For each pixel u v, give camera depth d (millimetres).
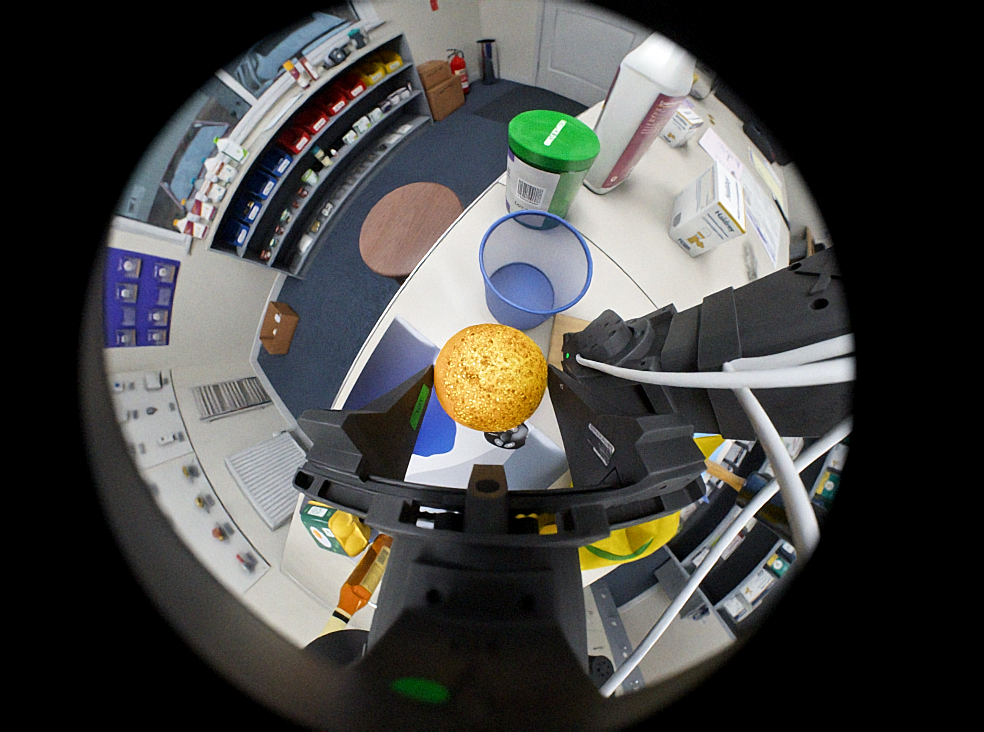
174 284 428
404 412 94
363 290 1238
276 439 1108
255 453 886
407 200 418
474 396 104
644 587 1171
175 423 491
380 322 245
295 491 941
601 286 196
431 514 65
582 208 185
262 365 1521
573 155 88
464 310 225
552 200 142
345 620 119
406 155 1057
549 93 737
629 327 97
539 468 232
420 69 471
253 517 643
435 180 1065
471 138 966
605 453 60
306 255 1166
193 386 717
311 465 67
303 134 462
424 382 114
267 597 356
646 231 172
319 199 1083
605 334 97
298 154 547
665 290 179
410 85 553
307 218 1128
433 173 1058
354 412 65
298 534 366
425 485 62
